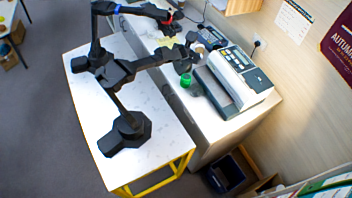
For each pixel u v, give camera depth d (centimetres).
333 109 79.5
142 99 107.2
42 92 208.2
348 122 71.6
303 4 73.5
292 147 120.0
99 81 59.7
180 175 156.8
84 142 180.9
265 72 122.0
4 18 177.5
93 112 100.7
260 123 146.5
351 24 56.1
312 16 72.0
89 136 93.2
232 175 160.0
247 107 101.4
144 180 166.7
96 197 153.4
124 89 109.9
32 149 168.4
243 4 92.3
